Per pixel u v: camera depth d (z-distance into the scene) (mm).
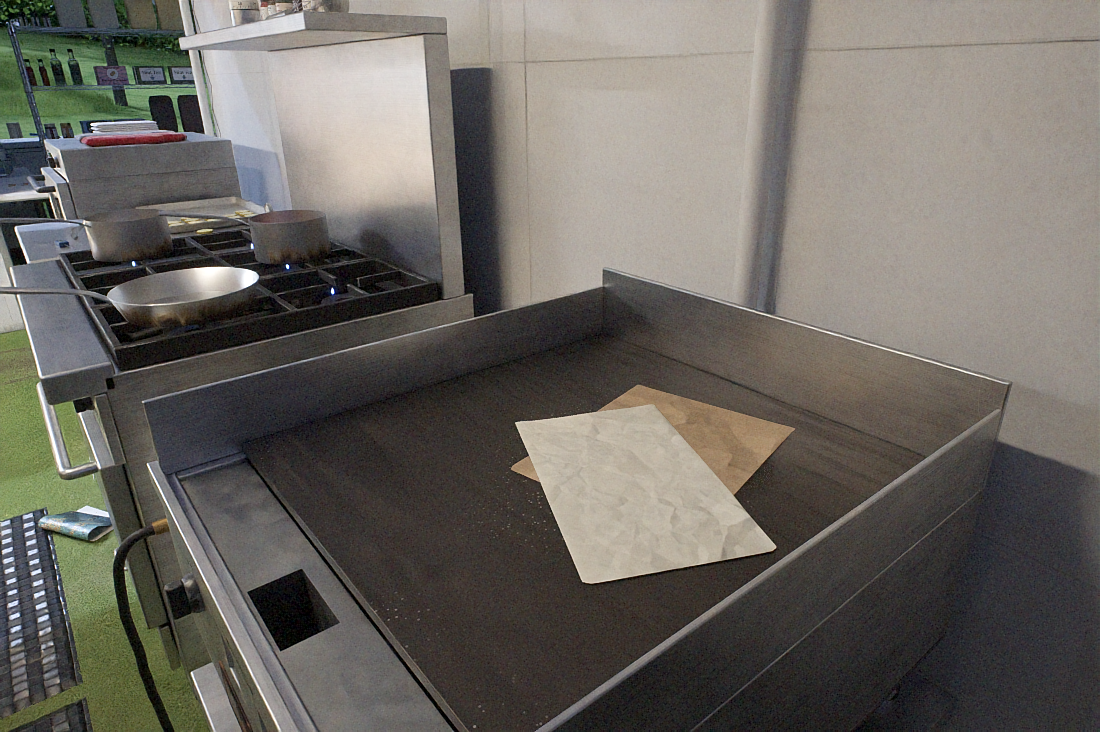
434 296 1495
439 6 1538
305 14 1164
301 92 1838
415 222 1515
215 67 2972
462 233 1704
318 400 883
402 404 926
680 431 843
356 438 840
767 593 485
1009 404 818
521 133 1410
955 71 777
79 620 1838
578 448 806
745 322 935
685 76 1062
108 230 1655
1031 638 865
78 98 27665
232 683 680
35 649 1735
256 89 2622
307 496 725
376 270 1693
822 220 944
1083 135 700
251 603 605
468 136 1569
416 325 1478
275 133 2583
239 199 2521
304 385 865
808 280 983
